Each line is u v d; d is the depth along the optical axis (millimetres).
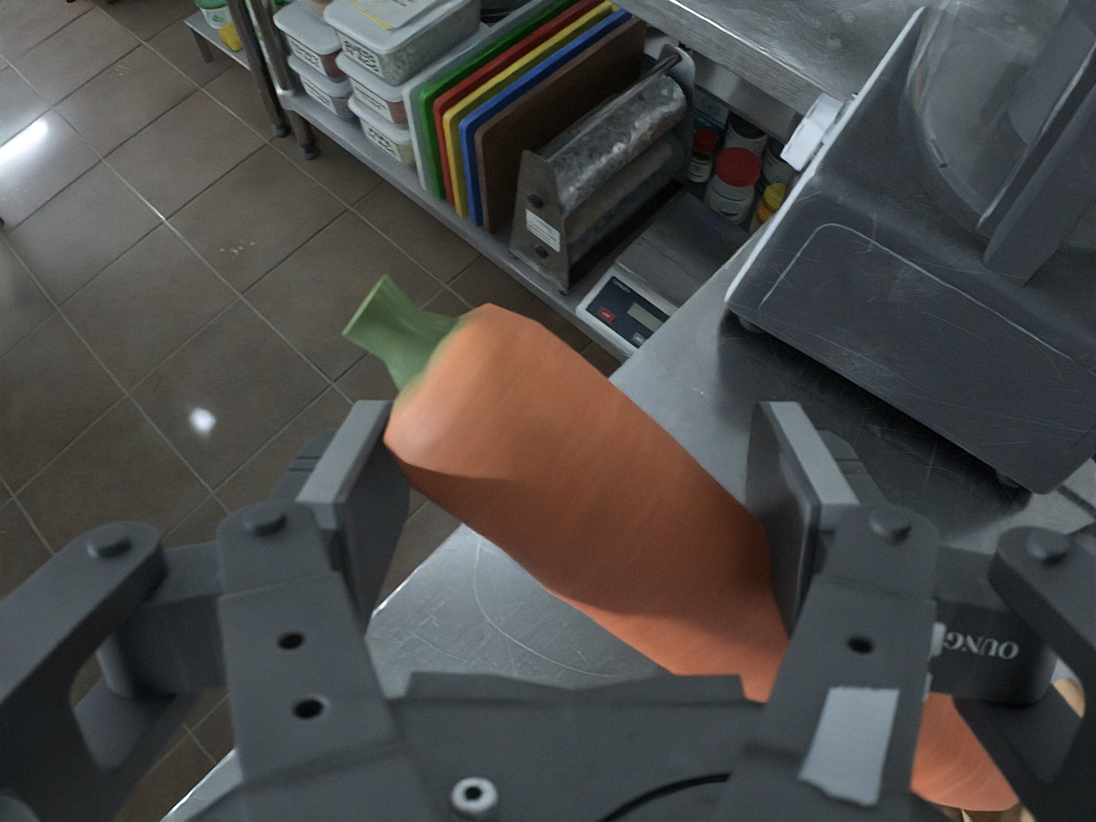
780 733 58
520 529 115
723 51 673
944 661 91
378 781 51
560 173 1172
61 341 1554
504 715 69
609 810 59
